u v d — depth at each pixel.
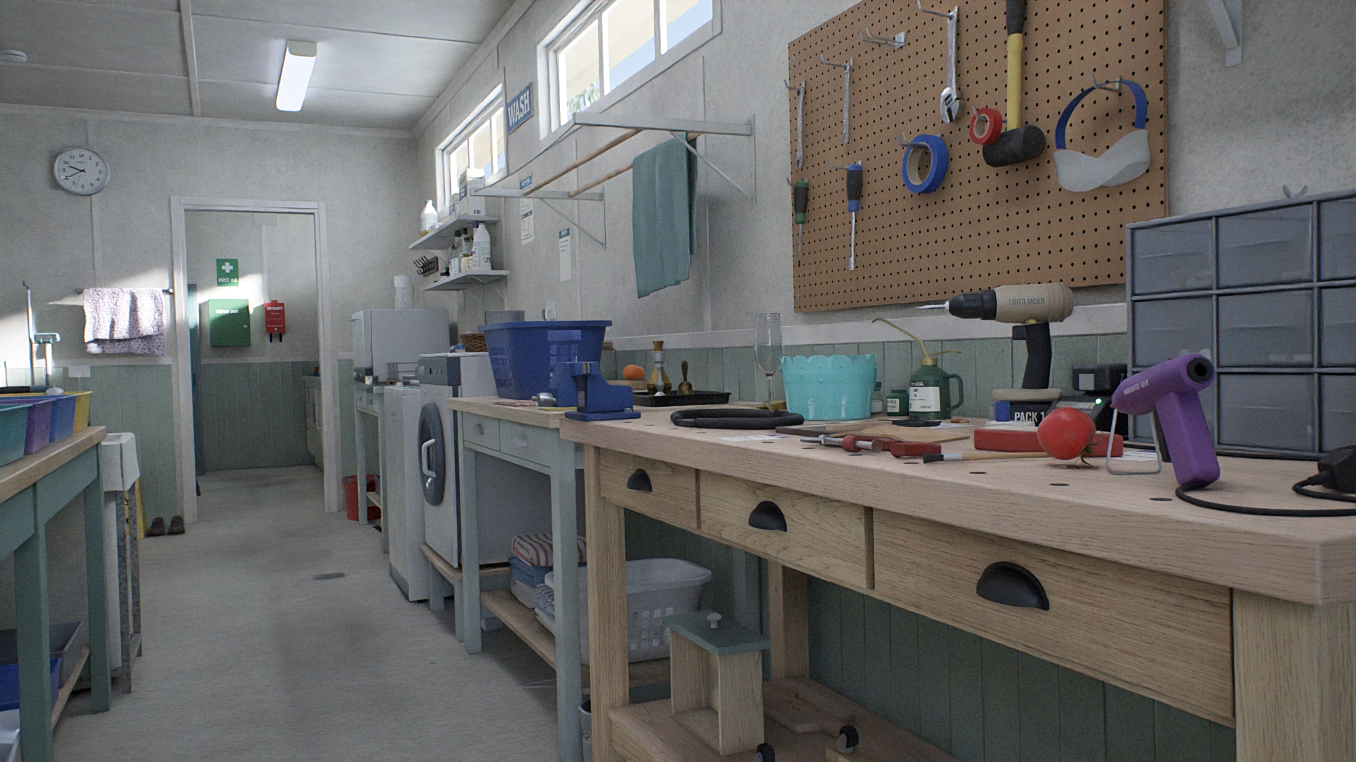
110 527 3.380
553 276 4.494
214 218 10.182
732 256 2.913
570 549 2.591
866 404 2.031
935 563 1.211
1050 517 0.961
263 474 9.730
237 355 10.284
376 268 7.277
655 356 2.795
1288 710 0.804
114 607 3.392
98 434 3.033
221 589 4.820
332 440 7.163
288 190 7.038
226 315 10.099
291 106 6.242
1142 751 1.656
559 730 2.645
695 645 2.276
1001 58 1.859
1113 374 1.525
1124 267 1.624
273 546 5.902
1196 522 0.818
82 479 2.825
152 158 6.710
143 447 6.713
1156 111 1.560
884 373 2.258
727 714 2.042
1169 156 1.570
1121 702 1.690
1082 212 1.698
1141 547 0.868
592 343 3.333
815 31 2.425
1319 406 1.195
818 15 2.455
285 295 10.451
